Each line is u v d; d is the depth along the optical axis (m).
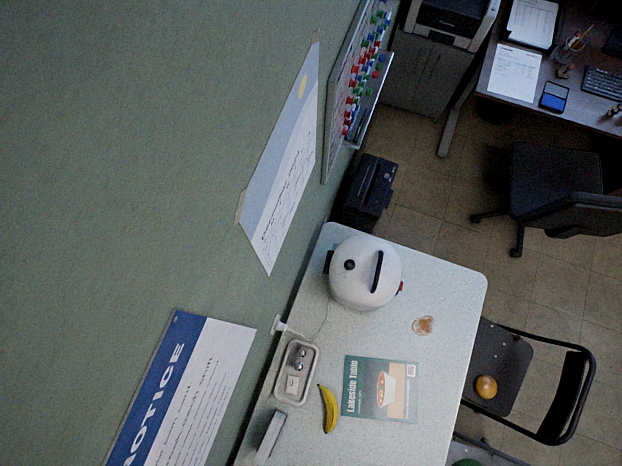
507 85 1.834
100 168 0.210
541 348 2.210
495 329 1.791
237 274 0.587
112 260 0.251
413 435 1.404
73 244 0.210
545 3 1.965
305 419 1.413
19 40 0.143
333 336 1.496
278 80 0.459
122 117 0.213
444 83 2.211
